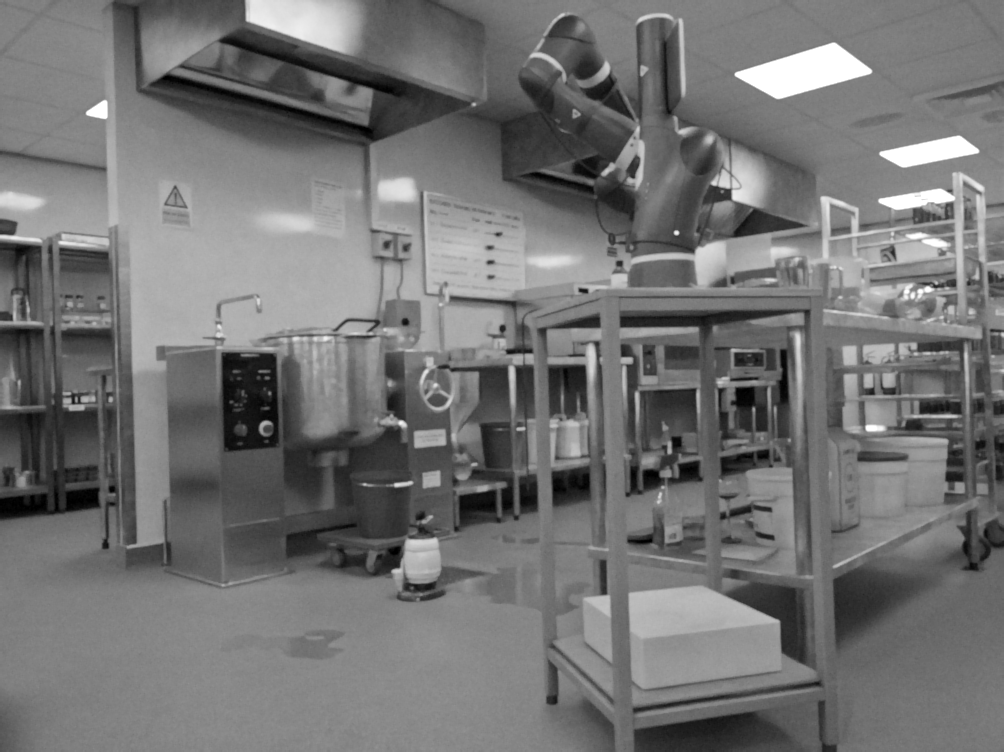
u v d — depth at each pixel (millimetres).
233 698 1989
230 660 2275
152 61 3492
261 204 4055
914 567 3105
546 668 1885
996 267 8084
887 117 5504
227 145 3930
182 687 2075
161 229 3680
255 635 2503
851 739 1656
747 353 6461
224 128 3922
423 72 3589
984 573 2979
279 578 3265
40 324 5270
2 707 1979
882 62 4530
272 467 3329
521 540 3903
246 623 2638
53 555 3906
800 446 1921
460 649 2306
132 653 2365
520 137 5239
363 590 3024
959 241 3187
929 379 8954
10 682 2154
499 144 5352
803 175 6782
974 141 6146
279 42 3689
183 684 2097
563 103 1908
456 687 2014
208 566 3233
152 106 3668
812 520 1609
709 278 7340
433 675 2103
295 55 3836
